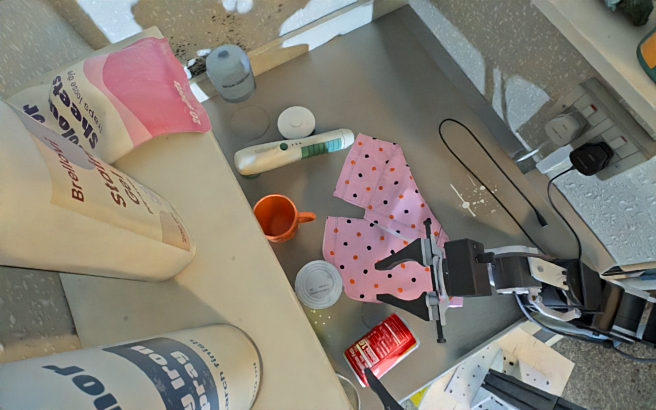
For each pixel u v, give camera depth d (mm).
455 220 660
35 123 123
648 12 337
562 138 541
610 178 527
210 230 223
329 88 751
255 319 206
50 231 110
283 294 210
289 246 652
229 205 227
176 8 556
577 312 437
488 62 680
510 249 439
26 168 99
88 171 135
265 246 219
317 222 665
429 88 746
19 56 312
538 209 663
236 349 169
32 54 338
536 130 654
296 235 658
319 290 529
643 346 1412
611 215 596
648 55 323
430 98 739
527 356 978
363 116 729
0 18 315
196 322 206
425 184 683
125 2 508
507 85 665
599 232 638
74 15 489
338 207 672
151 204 181
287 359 200
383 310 616
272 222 659
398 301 501
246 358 174
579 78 527
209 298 210
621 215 578
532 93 620
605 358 1402
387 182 679
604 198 592
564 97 528
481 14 637
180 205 228
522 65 610
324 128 723
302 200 678
